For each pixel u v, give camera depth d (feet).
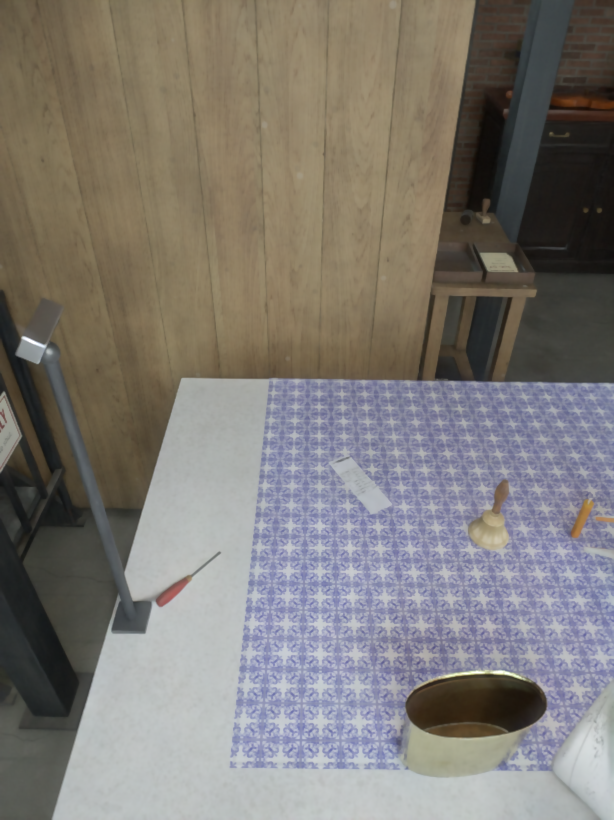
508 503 4.321
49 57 4.308
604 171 11.350
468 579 3.818
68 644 6.073
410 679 3.311
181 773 2.934
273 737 3.066
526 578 3.831
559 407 5.183
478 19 11.526
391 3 4.071
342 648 3.445
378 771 2.955
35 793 5.044
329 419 5.011
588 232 12.145
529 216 11.958
